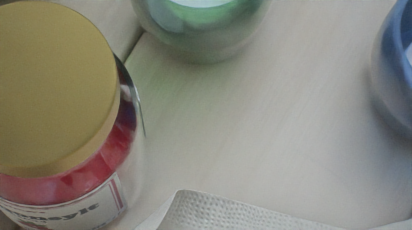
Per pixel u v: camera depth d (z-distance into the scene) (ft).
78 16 1.053
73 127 1.008
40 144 1.002
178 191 1.276
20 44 1.041
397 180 1.365
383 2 1.462
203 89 1.412
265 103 1.405
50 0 1.462
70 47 1.040
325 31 1.445
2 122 1.010
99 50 1.039
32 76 1.028
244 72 1.422
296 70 1.423
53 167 1.014
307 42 1.439
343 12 1.456
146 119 1.396
